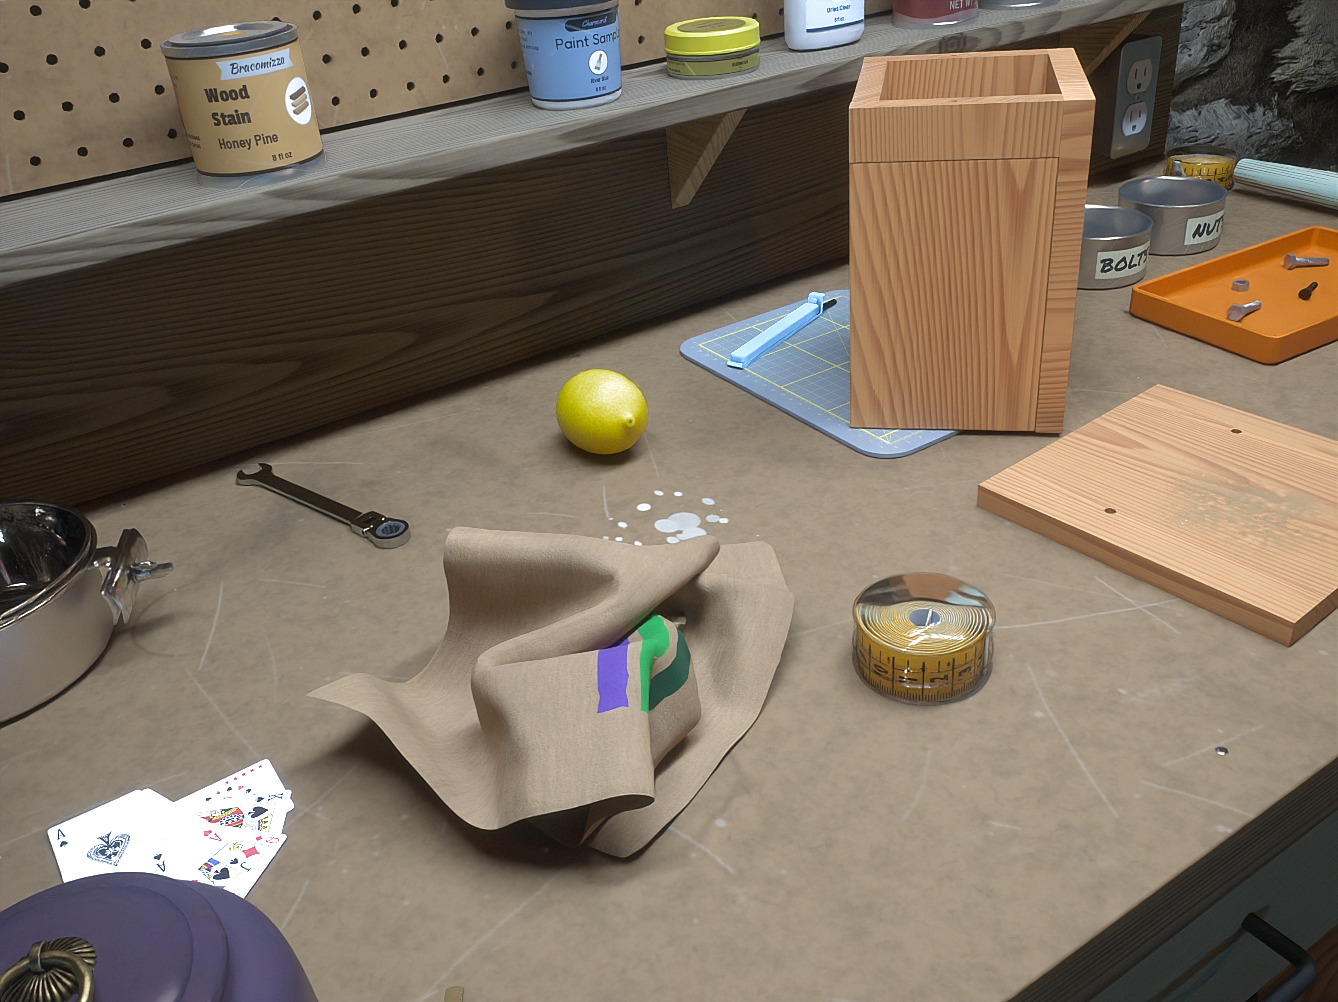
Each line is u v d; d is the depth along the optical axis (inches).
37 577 26.22
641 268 36.33
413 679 22.57
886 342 28.30
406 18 29.40
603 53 29.06
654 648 19.26
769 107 36.59
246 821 19.76
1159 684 20.83
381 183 26.64
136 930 12.11
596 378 28.79
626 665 18.71
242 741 21.55
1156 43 42.50
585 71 29.02
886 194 26.47
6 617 21.66
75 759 21.50
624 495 28.05
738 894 17.63
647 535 26.44
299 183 25.69
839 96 37.92
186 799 20.36
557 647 20.19
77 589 23.08
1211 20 50.51
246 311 30.20
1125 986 20.25
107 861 19.17
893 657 20.63
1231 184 43.79
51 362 28.13
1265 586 22.10
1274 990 20.87
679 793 19.41
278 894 18.37
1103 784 18.92
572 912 17.60
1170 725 19.94
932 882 17.53
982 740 20.00
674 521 26.86
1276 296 34.54
